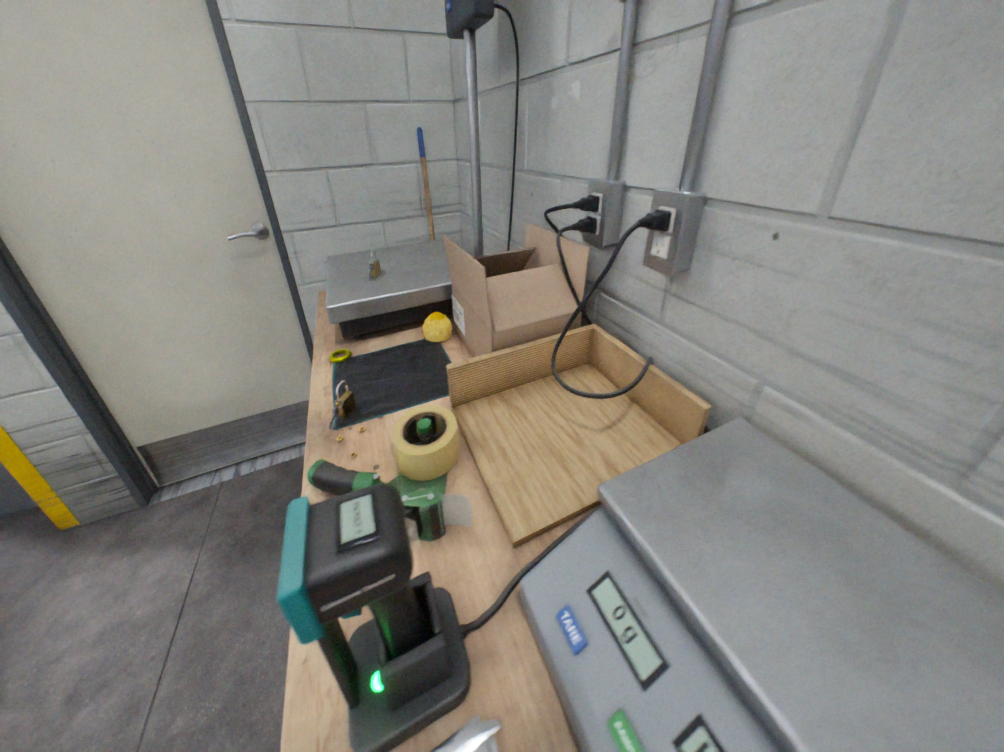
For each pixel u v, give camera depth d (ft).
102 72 3.858
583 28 2.443
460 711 1.091
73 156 4.007
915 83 1.127
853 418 1.436
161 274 4.743
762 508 1.180
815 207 1.423
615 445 1.927
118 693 3.652
